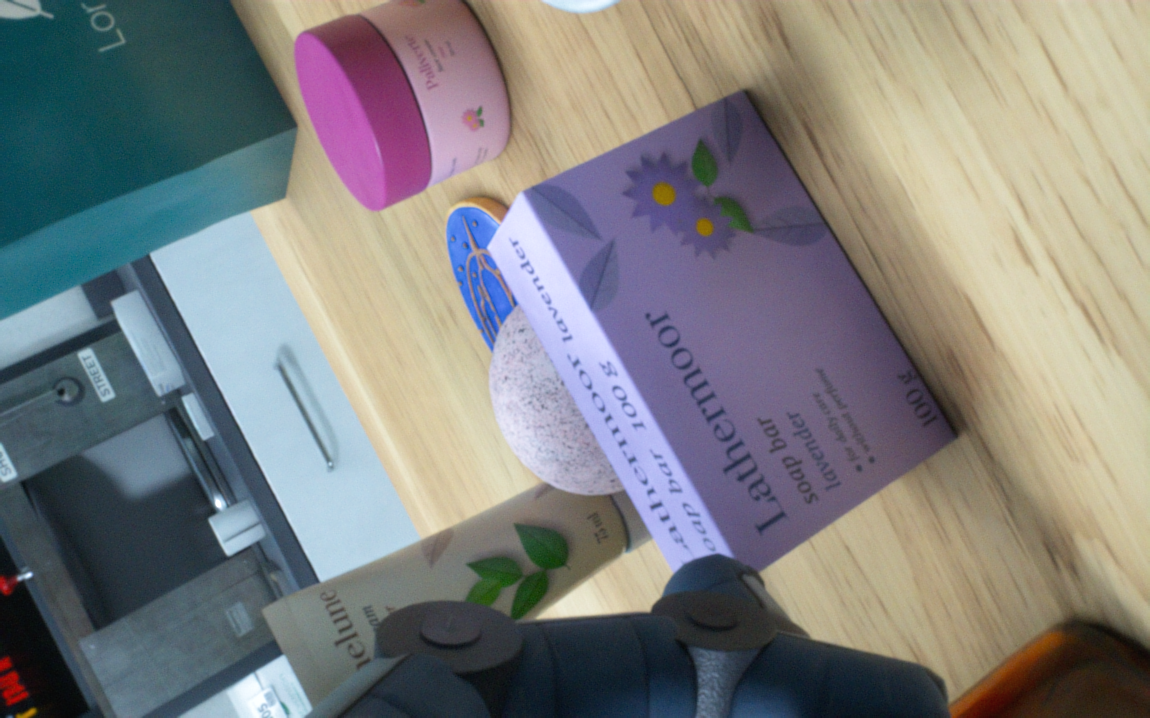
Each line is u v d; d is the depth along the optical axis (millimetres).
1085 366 195
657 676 130
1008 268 200
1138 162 168
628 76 281
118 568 2013
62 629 1673
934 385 232
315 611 334
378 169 332
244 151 575
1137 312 180
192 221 636
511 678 125
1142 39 159
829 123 224
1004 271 201
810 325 230
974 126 192
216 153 564
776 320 228
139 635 1705
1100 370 192
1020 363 208
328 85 338
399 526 1543
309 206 638
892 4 196
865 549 285
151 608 1718
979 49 184
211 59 576
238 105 574
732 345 223
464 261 428
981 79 186
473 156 353
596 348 222
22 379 1718
